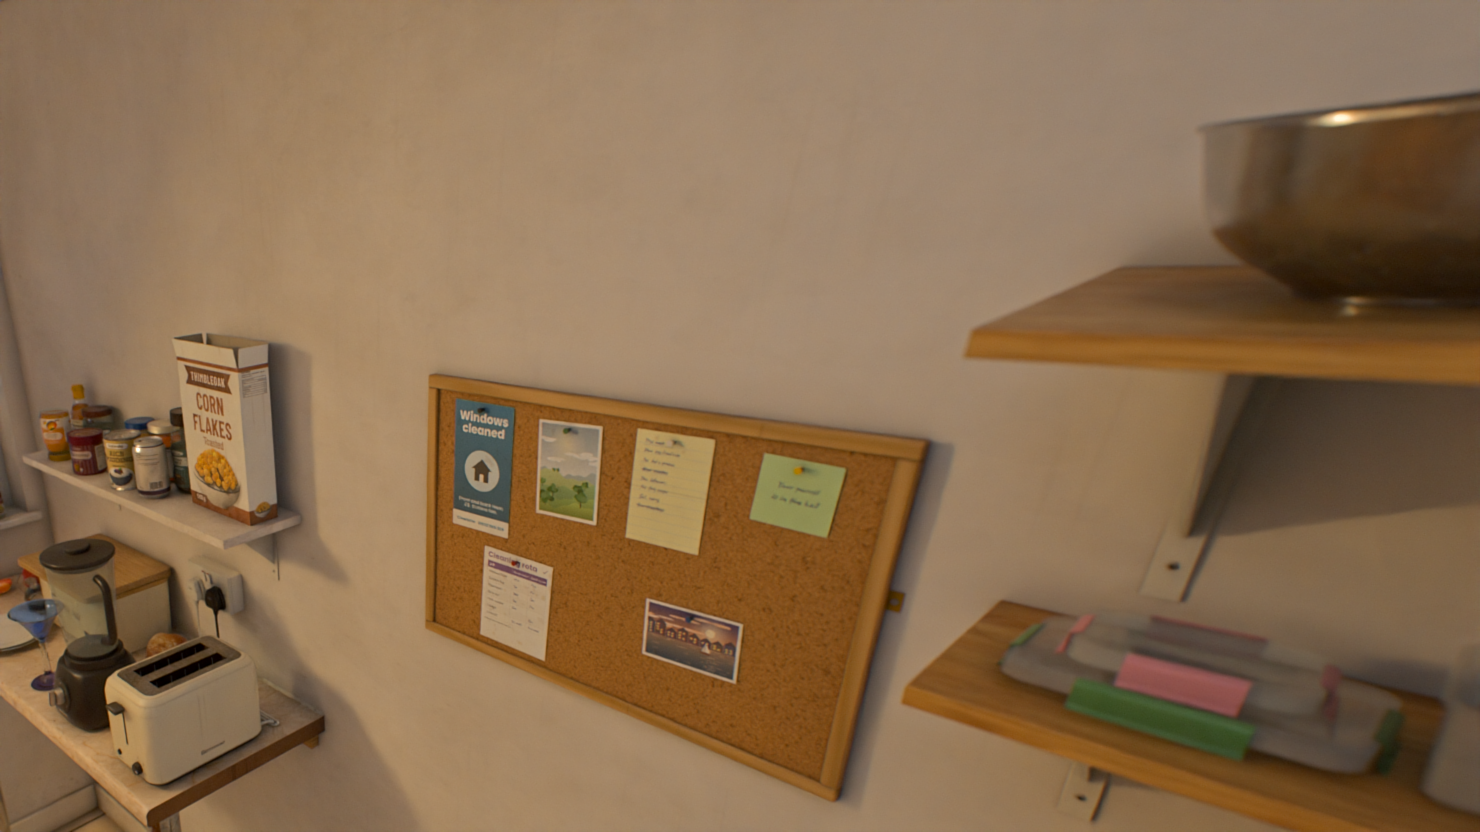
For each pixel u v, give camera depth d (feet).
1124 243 2.395
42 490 8.187
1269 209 1.715
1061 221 2.463
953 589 2.883
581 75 3.265
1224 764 2.068
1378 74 2.080
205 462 5.344
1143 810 2.733
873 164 2.710
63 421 6.515
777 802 3.554
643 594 3.659
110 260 6.082
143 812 5.037
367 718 5.449
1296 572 2.367
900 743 3.146
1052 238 2.484
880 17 2.614
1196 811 2.651
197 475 5.464
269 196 4.684
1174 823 2.694
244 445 4.972
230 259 5.090
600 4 3.152
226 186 4.923
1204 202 1.871
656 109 3.107
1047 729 2.195
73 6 5.499
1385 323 1.607
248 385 4.870
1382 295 1.711
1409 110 1.523
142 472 5.616
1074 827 2.866
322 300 4.615
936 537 2.871
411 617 4.845
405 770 5.318
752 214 2.977
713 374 3.216
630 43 3.113
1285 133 1.658
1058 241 2.477
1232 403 2.163
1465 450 2.144
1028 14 2.407
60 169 6.206
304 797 6.329
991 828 3.031
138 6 5.034
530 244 3.606
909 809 3.197
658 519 3.499
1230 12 2.189
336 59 4.083
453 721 4.848
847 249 2.814
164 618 6.822
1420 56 2.042
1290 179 1.671
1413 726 2.182
